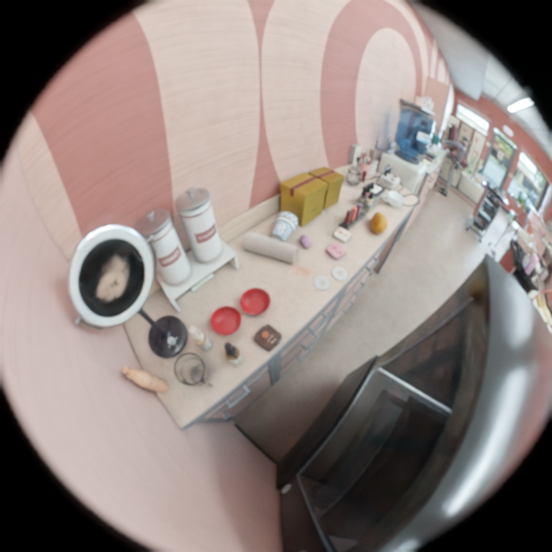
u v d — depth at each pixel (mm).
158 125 355
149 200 476
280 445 986
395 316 1526
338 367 1302
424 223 2299
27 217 140
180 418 427
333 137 868
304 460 559
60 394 108
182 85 315
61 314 218
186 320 606
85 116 180
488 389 131
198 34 205
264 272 724
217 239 606
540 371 100
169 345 530
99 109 200
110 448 131
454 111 3051
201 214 497
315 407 1142
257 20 238
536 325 163
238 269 728
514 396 106
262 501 322
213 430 629
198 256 608
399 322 1494
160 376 492
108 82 162
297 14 253
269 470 663
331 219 905
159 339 536
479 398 128
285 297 668
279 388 1217
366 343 1401
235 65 354
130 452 165
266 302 643
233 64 348
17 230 101
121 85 197
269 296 632
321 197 836
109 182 348
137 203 451
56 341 165
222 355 550
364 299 1620
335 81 608
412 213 1638
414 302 1602
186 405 453
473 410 123
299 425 1070
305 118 676
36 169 133
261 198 815
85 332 288
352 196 1034
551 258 1360
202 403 463
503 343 163
